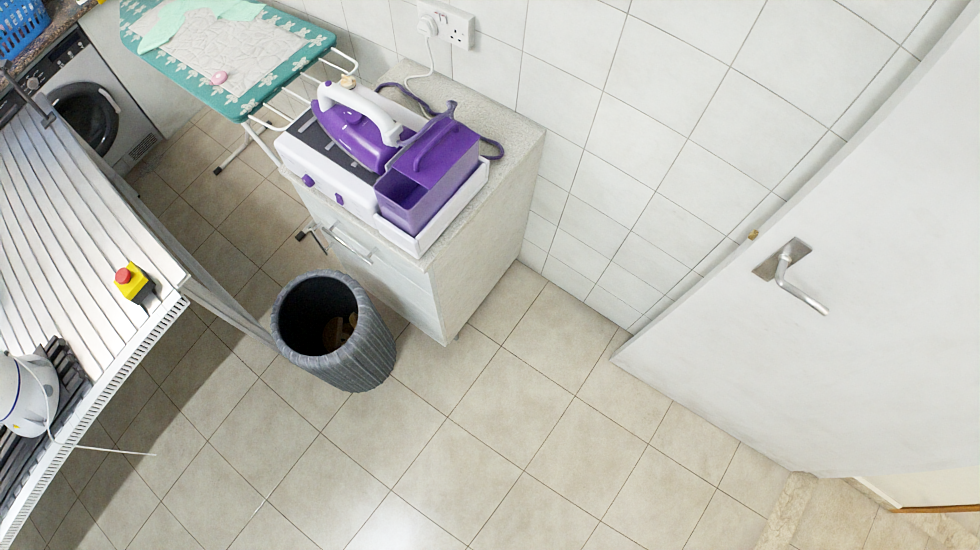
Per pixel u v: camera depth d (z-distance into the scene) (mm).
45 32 1227
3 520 676
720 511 1444
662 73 770
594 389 1634
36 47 1189
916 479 1125
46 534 1279
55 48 1297
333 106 891
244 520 1406
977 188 386
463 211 1002
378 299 1761
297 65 1089
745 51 628
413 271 1043
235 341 1676
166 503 1405
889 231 538
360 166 905
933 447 803
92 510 1356
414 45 1139
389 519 1437
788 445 1320
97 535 1316
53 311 902
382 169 862
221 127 2117
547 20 831
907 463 980
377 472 1502
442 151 854
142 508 1386
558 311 1754
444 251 987
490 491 1485
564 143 1108
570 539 1418
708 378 1294
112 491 1399
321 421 1568
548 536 1423
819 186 574
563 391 1631
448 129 836
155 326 905
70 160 1096
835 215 591
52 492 1360
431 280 1030
